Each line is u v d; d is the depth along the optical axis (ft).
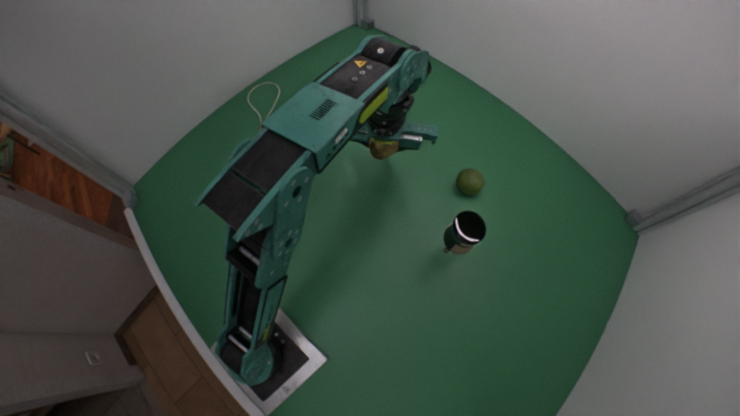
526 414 1.526
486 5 1.873
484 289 1.887
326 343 1.723
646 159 1.685
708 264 1.074
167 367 3.820
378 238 2.008
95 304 3.028
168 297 1.766
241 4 1.810
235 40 2.053
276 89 2.550
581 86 1.790
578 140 2.180
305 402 1.559
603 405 1.197
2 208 1.345
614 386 1.233
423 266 1.942
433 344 1.740
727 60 0.805
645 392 0.986
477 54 2.368
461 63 2.600
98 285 2.940
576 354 1.684
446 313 1.821
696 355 0.834
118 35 1.196
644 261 1.780
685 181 1.463
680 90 1.142
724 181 1.126
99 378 2.708
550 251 2.002
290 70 2.664
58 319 2.452
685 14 0.848
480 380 1.641
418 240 2.011
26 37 0.741
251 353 1.089
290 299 1.823
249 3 1.859
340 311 1.809
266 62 2.539
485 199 2.152
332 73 0.900
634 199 2.015
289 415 1.513
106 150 1.651
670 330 1.103
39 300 2.074
